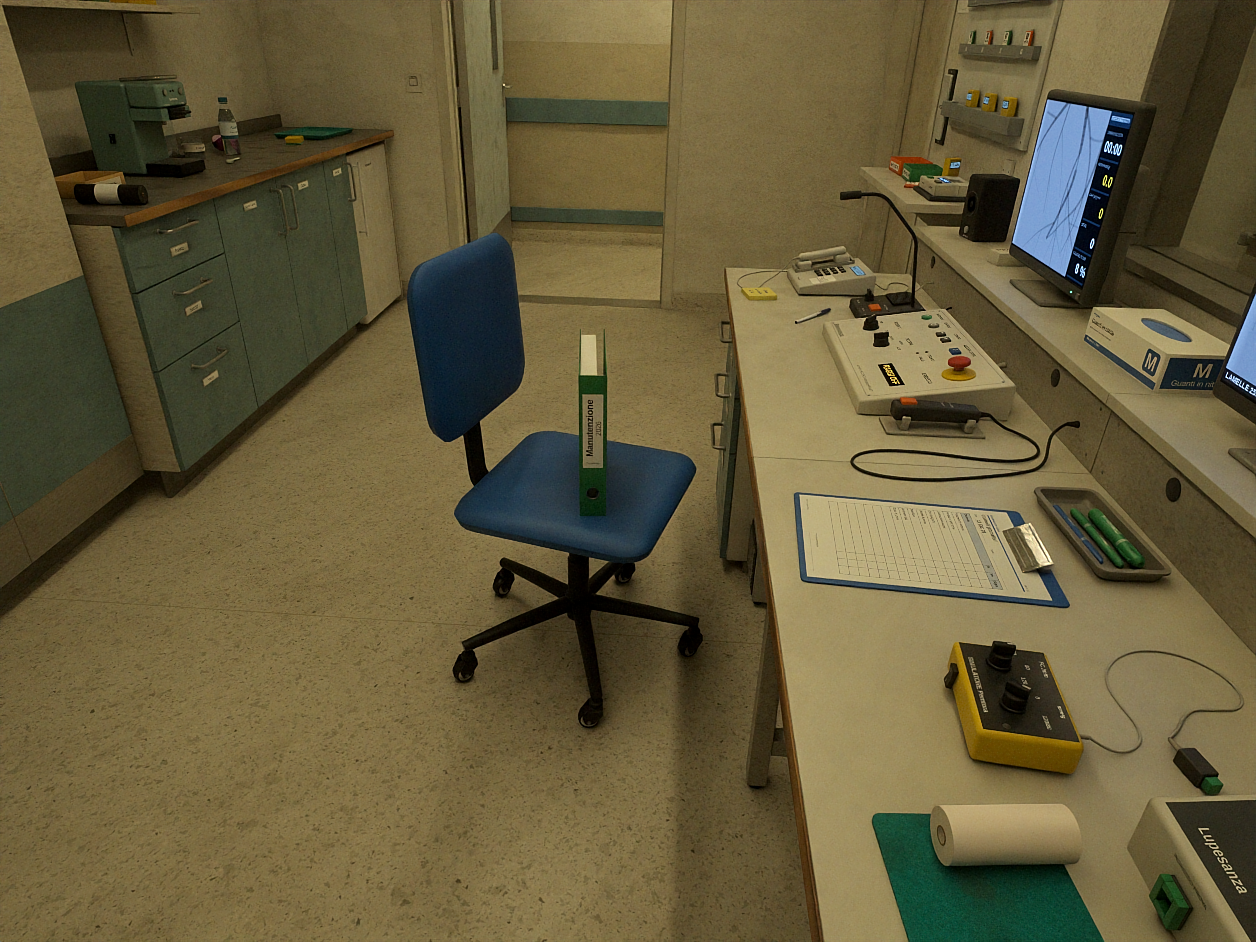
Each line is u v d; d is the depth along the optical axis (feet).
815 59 12.871
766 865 4.970
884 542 3.603
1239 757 2.570
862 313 6.382
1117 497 3.974
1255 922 1.861
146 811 5.221
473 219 15.029
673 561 7.815
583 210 18.860
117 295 7.603
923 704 2.748
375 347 12.874
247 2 12.836
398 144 13.951
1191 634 3.103
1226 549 3.184
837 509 3.847
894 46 12.435
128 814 5.199
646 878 4.877
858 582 3.340
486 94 15.479
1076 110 5.110
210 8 11.860
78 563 7.592
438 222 14.540
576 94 17.737
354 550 7.871
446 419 5.434
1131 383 4.141
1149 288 5.319
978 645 2.810
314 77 13.538
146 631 6.764
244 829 5.119
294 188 10.548
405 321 14.044
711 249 14.415
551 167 18.505
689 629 6.556
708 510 8.666
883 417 4.774
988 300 5.757
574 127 18.062
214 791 5.368
